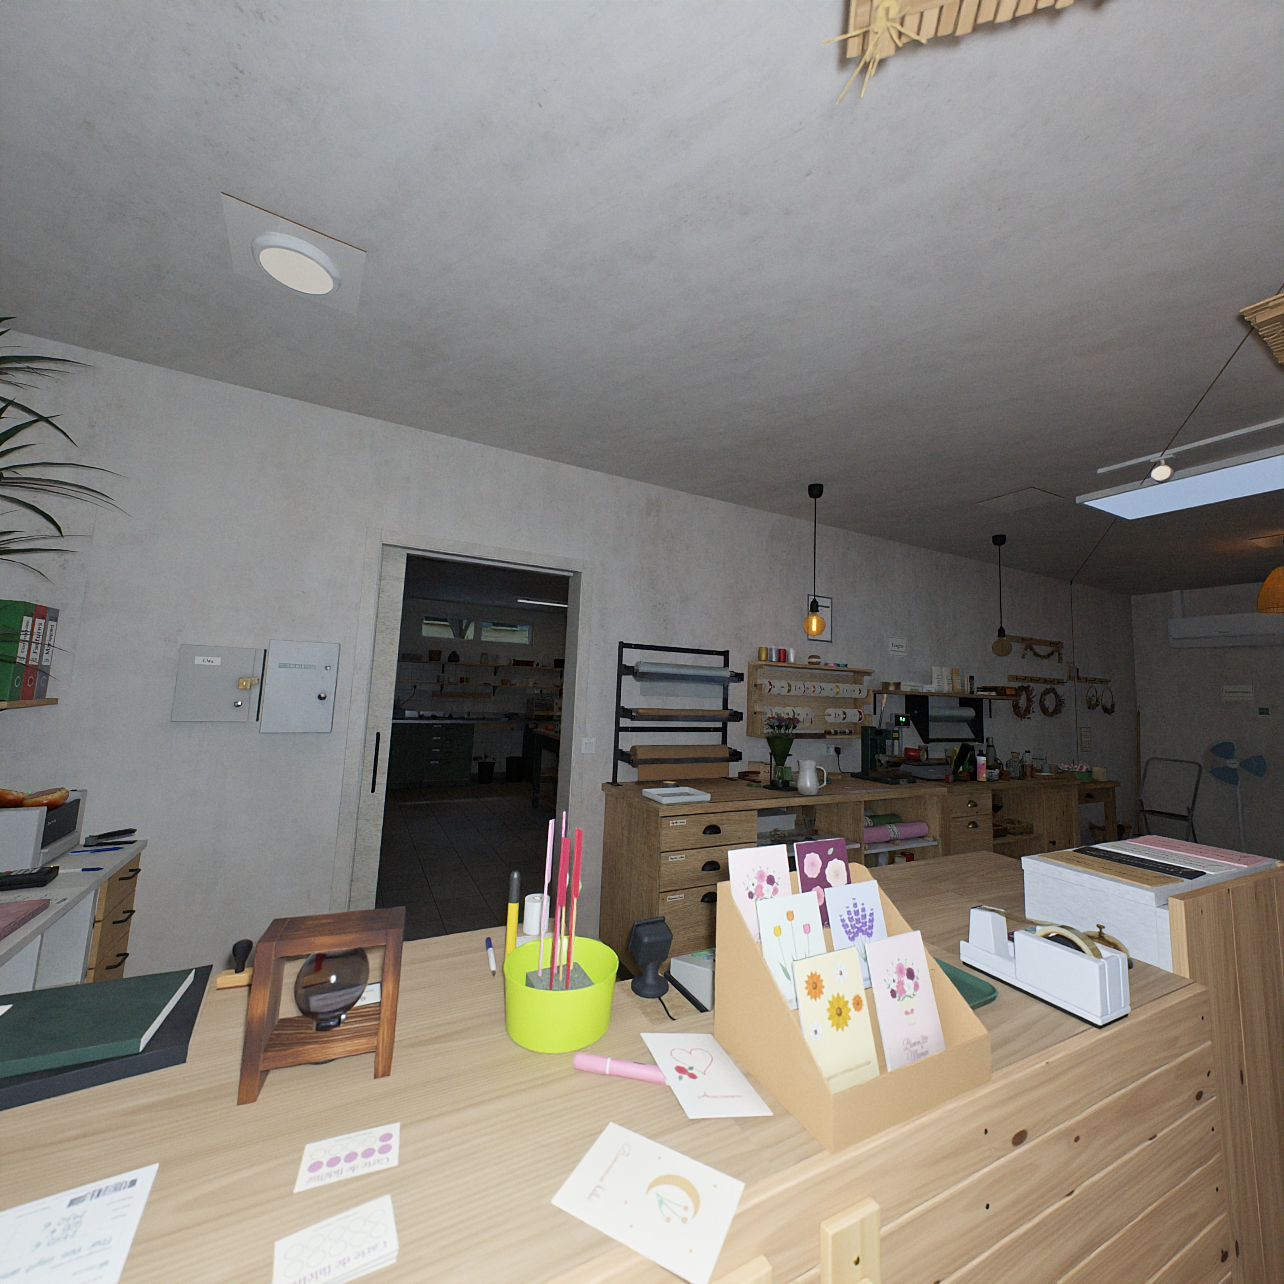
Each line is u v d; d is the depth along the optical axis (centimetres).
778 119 120.1
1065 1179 74.2
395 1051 70.4
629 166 132.0
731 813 264.9
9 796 185.2
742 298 173.8
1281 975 117.5
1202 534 387.4
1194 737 549.3
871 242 151.0
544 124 123.2
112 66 116.5
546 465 302.1
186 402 231.0
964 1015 72.9
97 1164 53.6
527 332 194.7
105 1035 66.1
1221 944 106.1
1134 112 116.9
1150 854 129.9
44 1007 71.3
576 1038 71.6
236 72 116.1
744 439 269.2
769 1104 63.9
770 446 275.6
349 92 118.7
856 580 408.3
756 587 364.1
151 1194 50.7
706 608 344.4
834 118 119.6
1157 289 164.7
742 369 211.4
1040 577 523.2
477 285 173.0
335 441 255.3
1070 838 407.4
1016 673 493.8
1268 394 216.6
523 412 251.6
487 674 847.4
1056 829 400.0
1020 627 502.0
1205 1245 89.2
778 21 103.2
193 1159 54.3
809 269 161.1
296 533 245.4
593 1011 72.9
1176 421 238.5
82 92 122.0
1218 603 542.4
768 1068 66.3
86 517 214.1
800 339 192.5
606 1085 65.8
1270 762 504.4
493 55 110.5
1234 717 526.4
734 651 351.9
